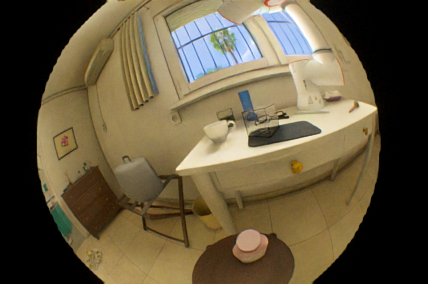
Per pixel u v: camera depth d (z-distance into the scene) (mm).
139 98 602
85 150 1003
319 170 563
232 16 124
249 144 251
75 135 799
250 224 627
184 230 617
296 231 372
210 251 241
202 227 745
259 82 508
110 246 428
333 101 281
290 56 363
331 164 500
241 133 363
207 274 151
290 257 107
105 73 731
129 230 760
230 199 889
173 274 312
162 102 706
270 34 336
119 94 784
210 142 395
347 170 359
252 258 132
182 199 730
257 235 124
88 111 1087
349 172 320
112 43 519
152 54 567
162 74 622
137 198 533
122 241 570
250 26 347
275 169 239
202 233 683
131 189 513
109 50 529
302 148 166
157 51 552
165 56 570
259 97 542
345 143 133
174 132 774
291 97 479
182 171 266
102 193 916
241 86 546
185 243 572
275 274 78
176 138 789
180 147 810
